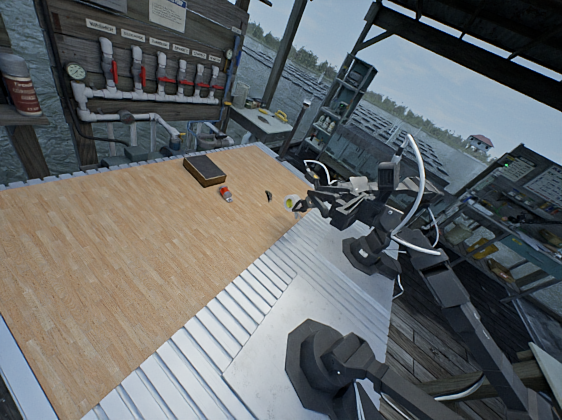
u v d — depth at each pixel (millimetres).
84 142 1208
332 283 798
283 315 612
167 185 818
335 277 828
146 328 468
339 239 1010
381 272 940
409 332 1866
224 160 1127
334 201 374
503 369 266
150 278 547
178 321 503
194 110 1636
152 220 676
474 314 294
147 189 762
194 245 672
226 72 1606
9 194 556
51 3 804
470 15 2453
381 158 3044
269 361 511
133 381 403
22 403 336
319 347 506
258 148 1419
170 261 602
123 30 1013
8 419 771
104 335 432
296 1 1806
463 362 1867
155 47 1164
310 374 496
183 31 1219
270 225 893
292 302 655
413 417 1356
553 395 968
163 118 1474
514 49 2602
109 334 436
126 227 623
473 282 3067
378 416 474
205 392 433
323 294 742
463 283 2922
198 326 514
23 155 1063
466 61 2795
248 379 468
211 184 914
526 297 3387
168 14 1113
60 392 357
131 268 546
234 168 1109
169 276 570
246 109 1983
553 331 2966
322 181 3504
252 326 565
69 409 349
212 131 1987
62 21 853
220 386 449
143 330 463
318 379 477
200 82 1454
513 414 254
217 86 1557
